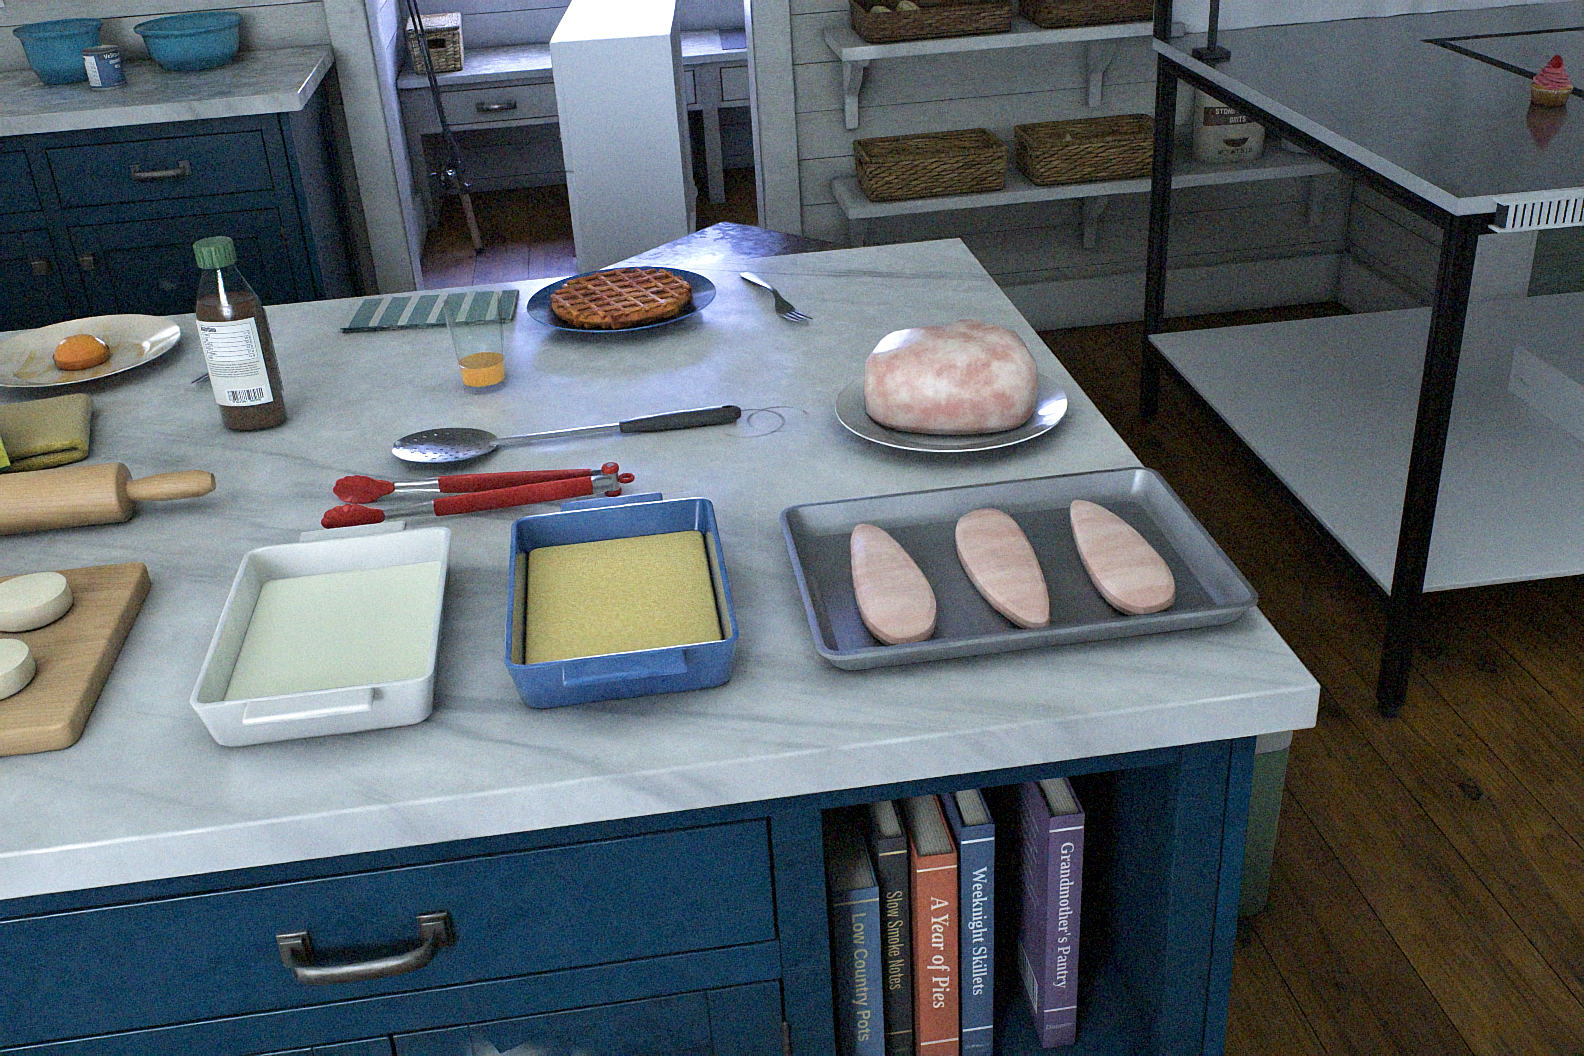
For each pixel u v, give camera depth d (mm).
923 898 1248
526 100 5327
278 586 1272
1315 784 2439
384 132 3778
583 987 1164
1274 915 2185
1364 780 2441
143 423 1645
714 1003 1190
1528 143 2384
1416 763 2472
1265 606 2920
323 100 3675
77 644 1197
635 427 1538
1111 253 4205
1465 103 2629
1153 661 1128
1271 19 3334
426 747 1085
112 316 1905
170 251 3341
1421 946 2115
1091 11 3637
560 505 1318
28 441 1555
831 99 3909
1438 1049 1955
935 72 3913
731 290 1919
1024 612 1168
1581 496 2755
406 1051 1170
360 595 1251
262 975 1118
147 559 1365
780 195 3985
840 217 4054
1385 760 2483
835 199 4030
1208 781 1154
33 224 3268
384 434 1581
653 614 1190
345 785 1051
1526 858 2259
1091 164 3807
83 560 1370
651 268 1951
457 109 5309
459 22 5308
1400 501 2778
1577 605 2860
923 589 1203
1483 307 3603
